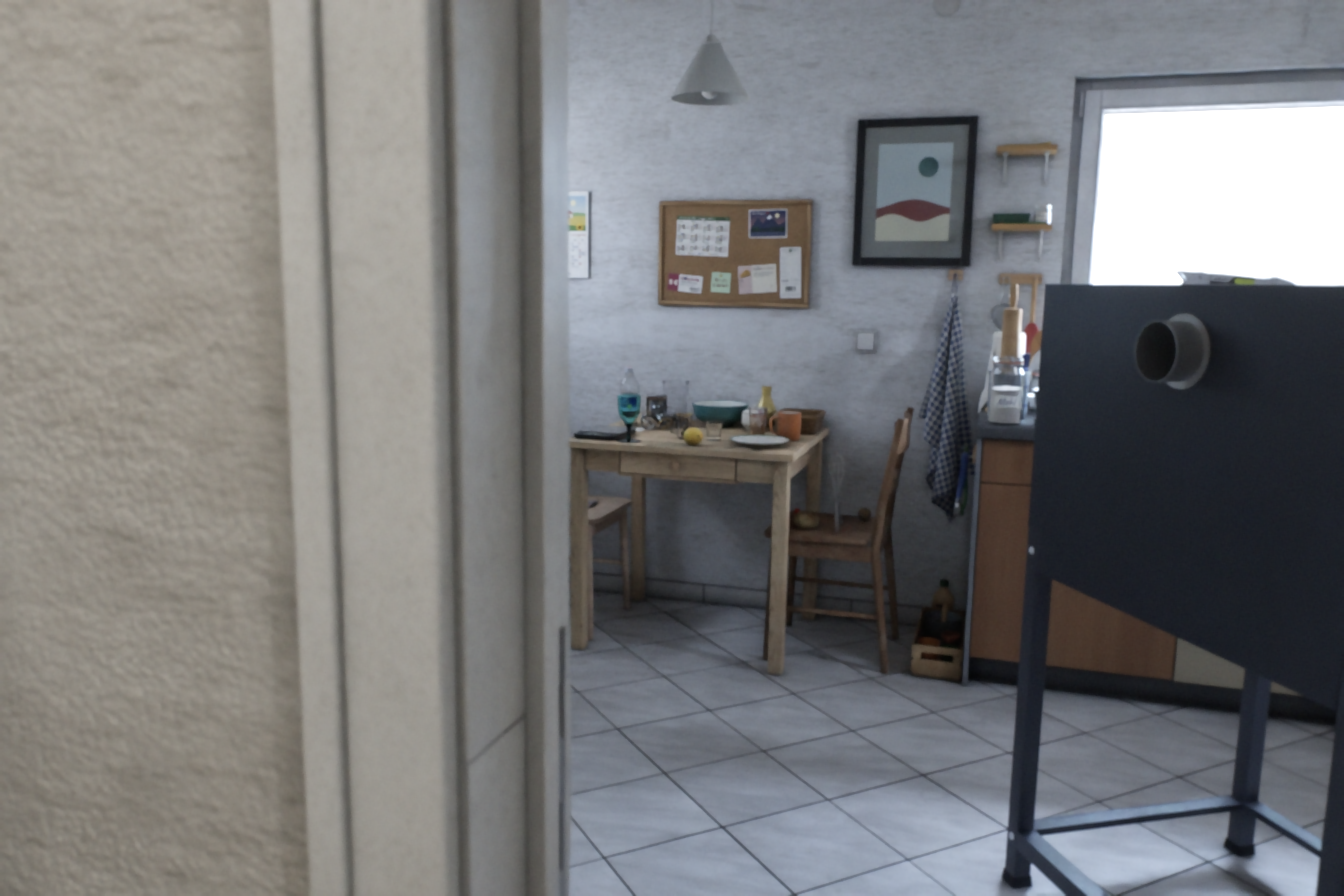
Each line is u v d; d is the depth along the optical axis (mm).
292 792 530
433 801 485
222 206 490
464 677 488
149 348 516
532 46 496
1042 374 2087
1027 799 2208
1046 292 2067
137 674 549
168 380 515
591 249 4150
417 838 491
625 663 3525
